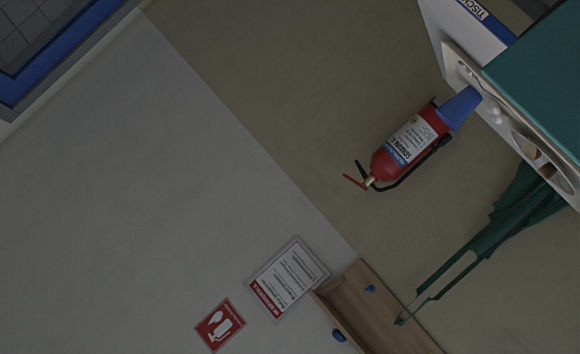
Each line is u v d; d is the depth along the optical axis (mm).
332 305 3583
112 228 3965
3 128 4166
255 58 3972
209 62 4032
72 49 4087
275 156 3830
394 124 3714
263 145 3858
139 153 4019
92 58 4212
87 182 4057
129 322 3832
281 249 3712
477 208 3533
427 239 3558
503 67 1369
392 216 3621
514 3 3695
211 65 4025
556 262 3400
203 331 3726
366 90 3786
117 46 4190
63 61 4085
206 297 3761
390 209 3631
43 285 3992
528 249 3440
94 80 4180
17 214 4119
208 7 4103
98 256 3951
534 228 3453
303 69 3893
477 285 3460
